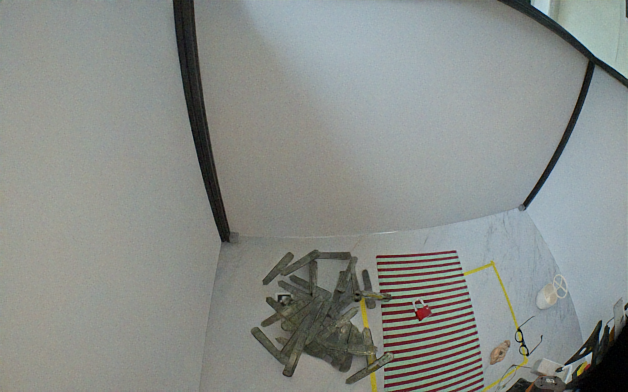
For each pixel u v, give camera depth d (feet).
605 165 0.978
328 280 2.099
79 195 0.577
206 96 1.624
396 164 1.966
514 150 1.912
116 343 0.547
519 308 1.308
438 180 2.097
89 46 0.599
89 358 0.372
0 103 0.279
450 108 1.657
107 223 0.708
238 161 1.939
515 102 1.592
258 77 1.554
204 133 1.677
